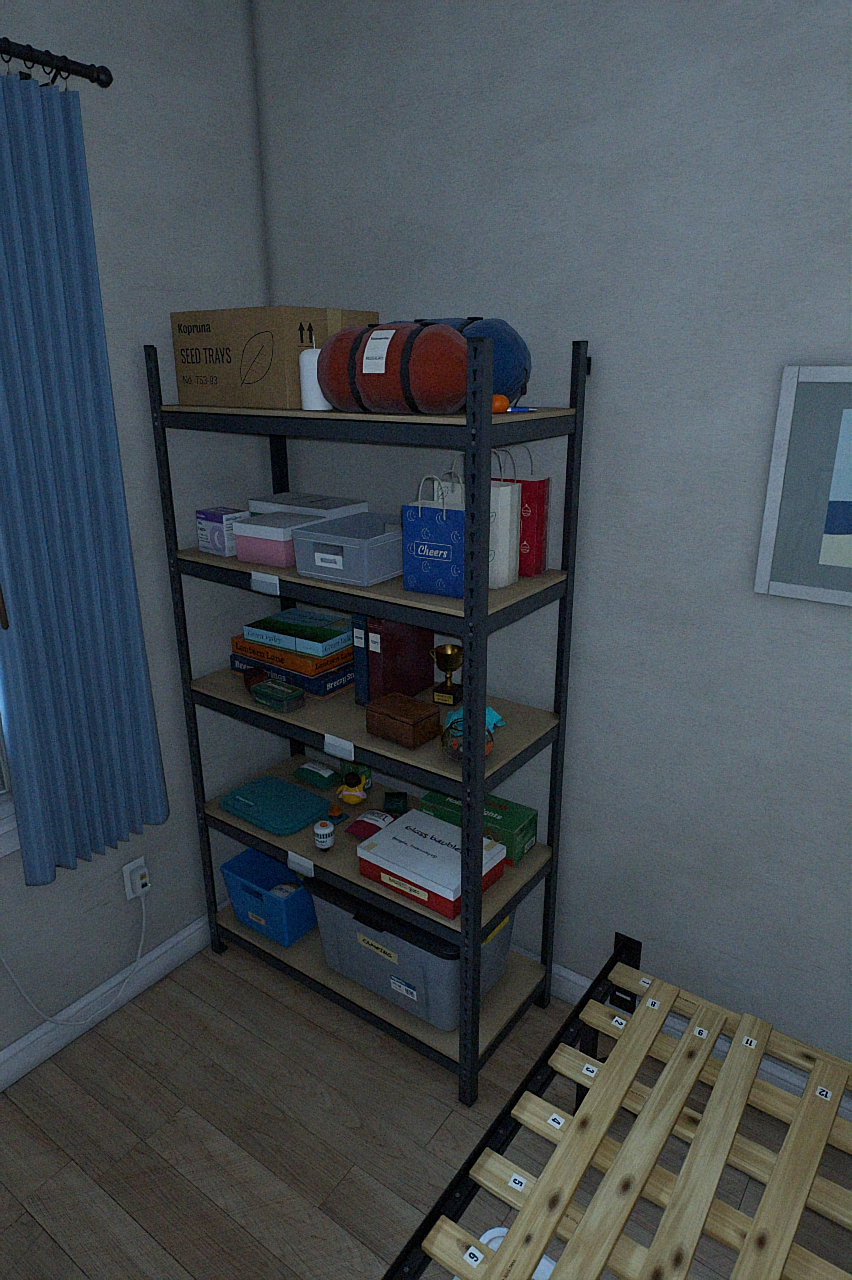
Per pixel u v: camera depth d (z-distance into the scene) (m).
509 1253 1.342
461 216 1.903
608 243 1.721
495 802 2.216
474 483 1.524
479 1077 2.116
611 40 1.612
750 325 1.603
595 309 1.776
